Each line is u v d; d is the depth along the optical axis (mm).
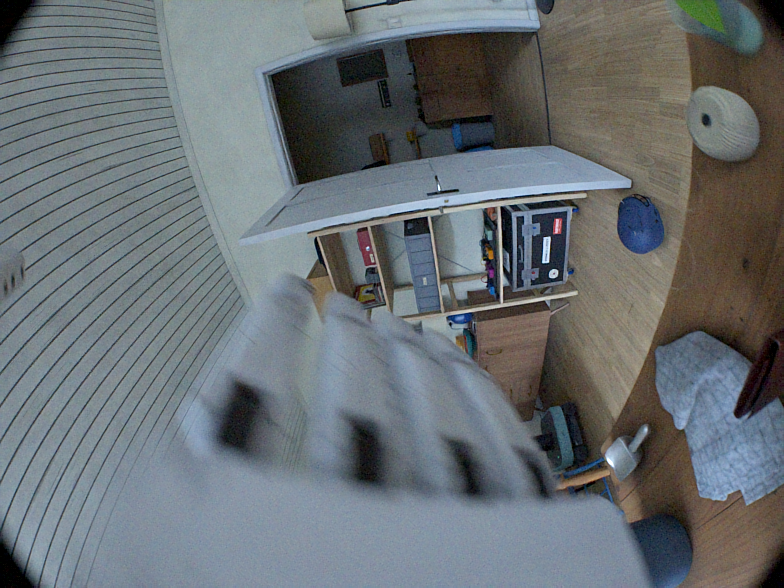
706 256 262
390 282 2473
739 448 171
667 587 185
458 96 3180
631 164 1184
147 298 1588
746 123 123
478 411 74
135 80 1323
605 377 1780
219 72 1716
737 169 177
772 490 102
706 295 270
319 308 2295
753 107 121
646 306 1280
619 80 1029
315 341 3065
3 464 360
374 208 1358
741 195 182
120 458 1093
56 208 892
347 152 3964
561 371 2622
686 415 275
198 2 1343
